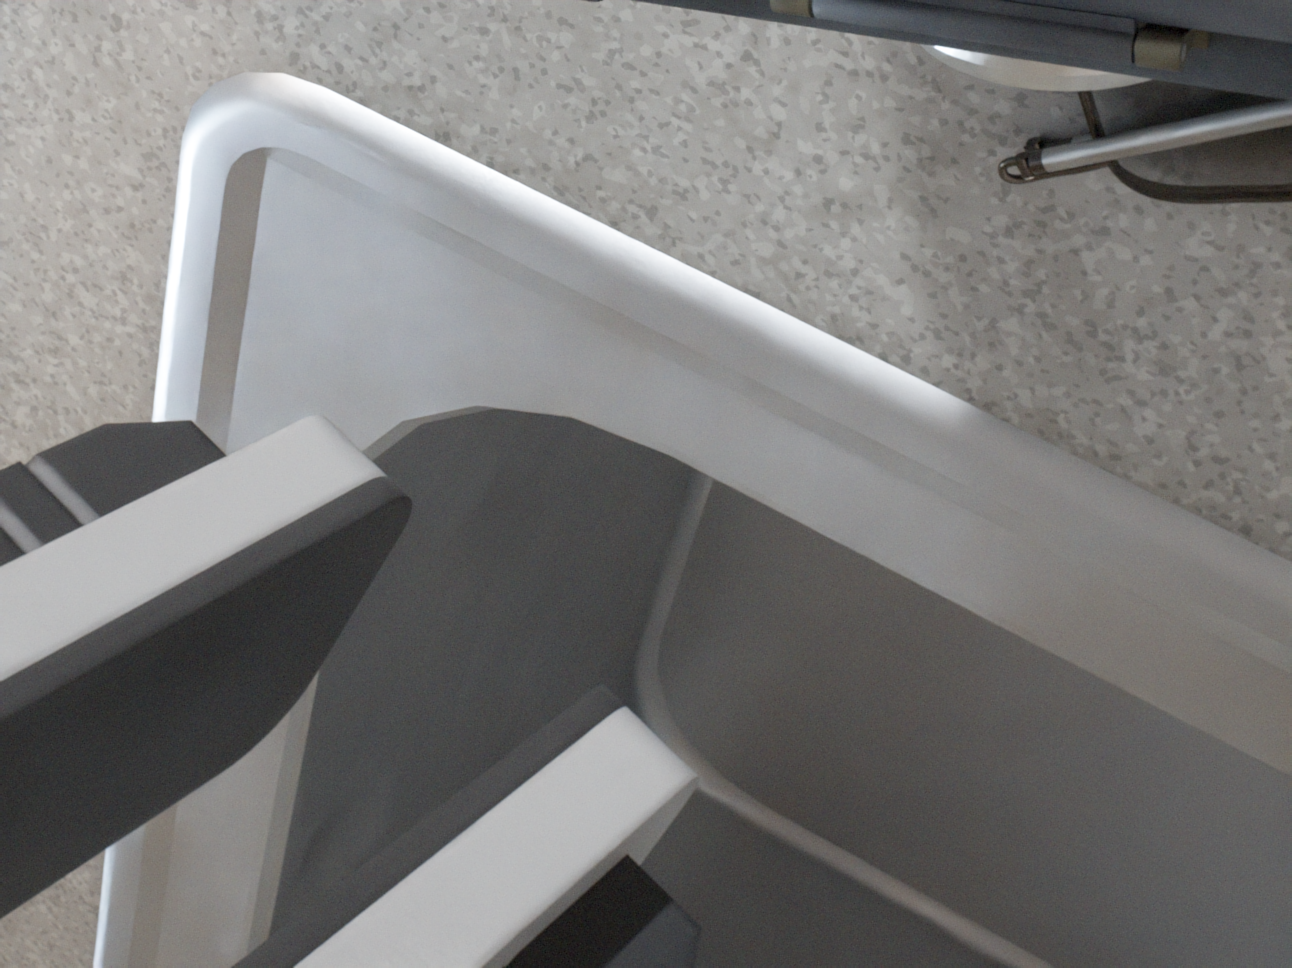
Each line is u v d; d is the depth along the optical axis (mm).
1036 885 739
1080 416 329
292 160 373
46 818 116
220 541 118
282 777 467
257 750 465
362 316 385
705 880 766
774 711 756
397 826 570
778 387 347
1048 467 332
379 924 103
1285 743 338
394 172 363
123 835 128
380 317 383
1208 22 159
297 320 393
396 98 360
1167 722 678
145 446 127
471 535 505
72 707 108
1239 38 164
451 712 567
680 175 341
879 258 331
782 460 357
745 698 759
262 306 396
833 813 767
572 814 113
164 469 126
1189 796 688
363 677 478
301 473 125
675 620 756
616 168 346
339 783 500
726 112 331
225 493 121
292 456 125
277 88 368
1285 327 305
